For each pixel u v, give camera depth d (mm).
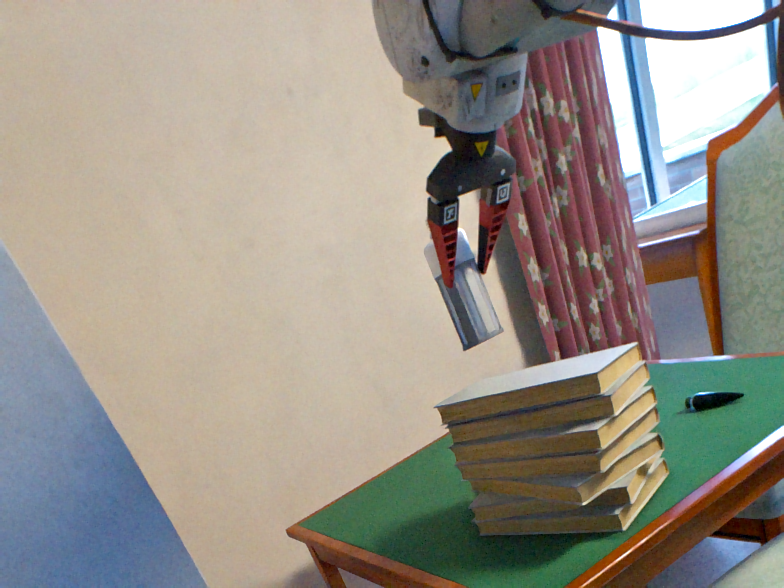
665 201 2746
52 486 622
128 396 1473
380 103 1619
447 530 1193
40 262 1362
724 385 1276
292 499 1689
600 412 932
